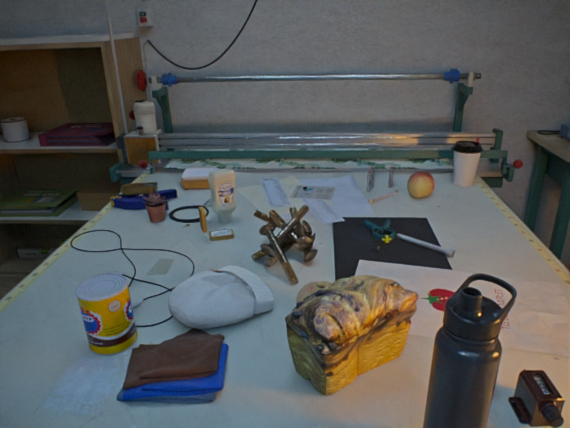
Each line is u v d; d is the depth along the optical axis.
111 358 0.798
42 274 1.068
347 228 1.255
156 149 1.823
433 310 0.899
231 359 0.791
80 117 2.198
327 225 1.285
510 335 0.828
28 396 0.717
